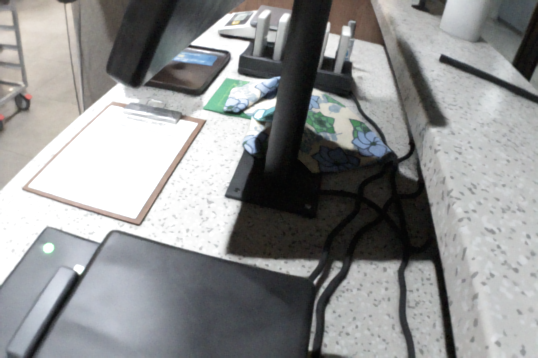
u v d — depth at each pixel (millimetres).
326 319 333
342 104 638
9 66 1997
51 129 2043
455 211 199
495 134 283
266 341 179
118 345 163
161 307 185
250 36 890
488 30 7158
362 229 424
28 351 148
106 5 1374
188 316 184
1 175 1670
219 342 175
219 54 793
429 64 399
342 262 391
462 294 166
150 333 172
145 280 196
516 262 168
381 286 372
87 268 196
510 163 249
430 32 540
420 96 317
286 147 432
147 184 436
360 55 945
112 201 405
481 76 396
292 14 353
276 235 409
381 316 342
